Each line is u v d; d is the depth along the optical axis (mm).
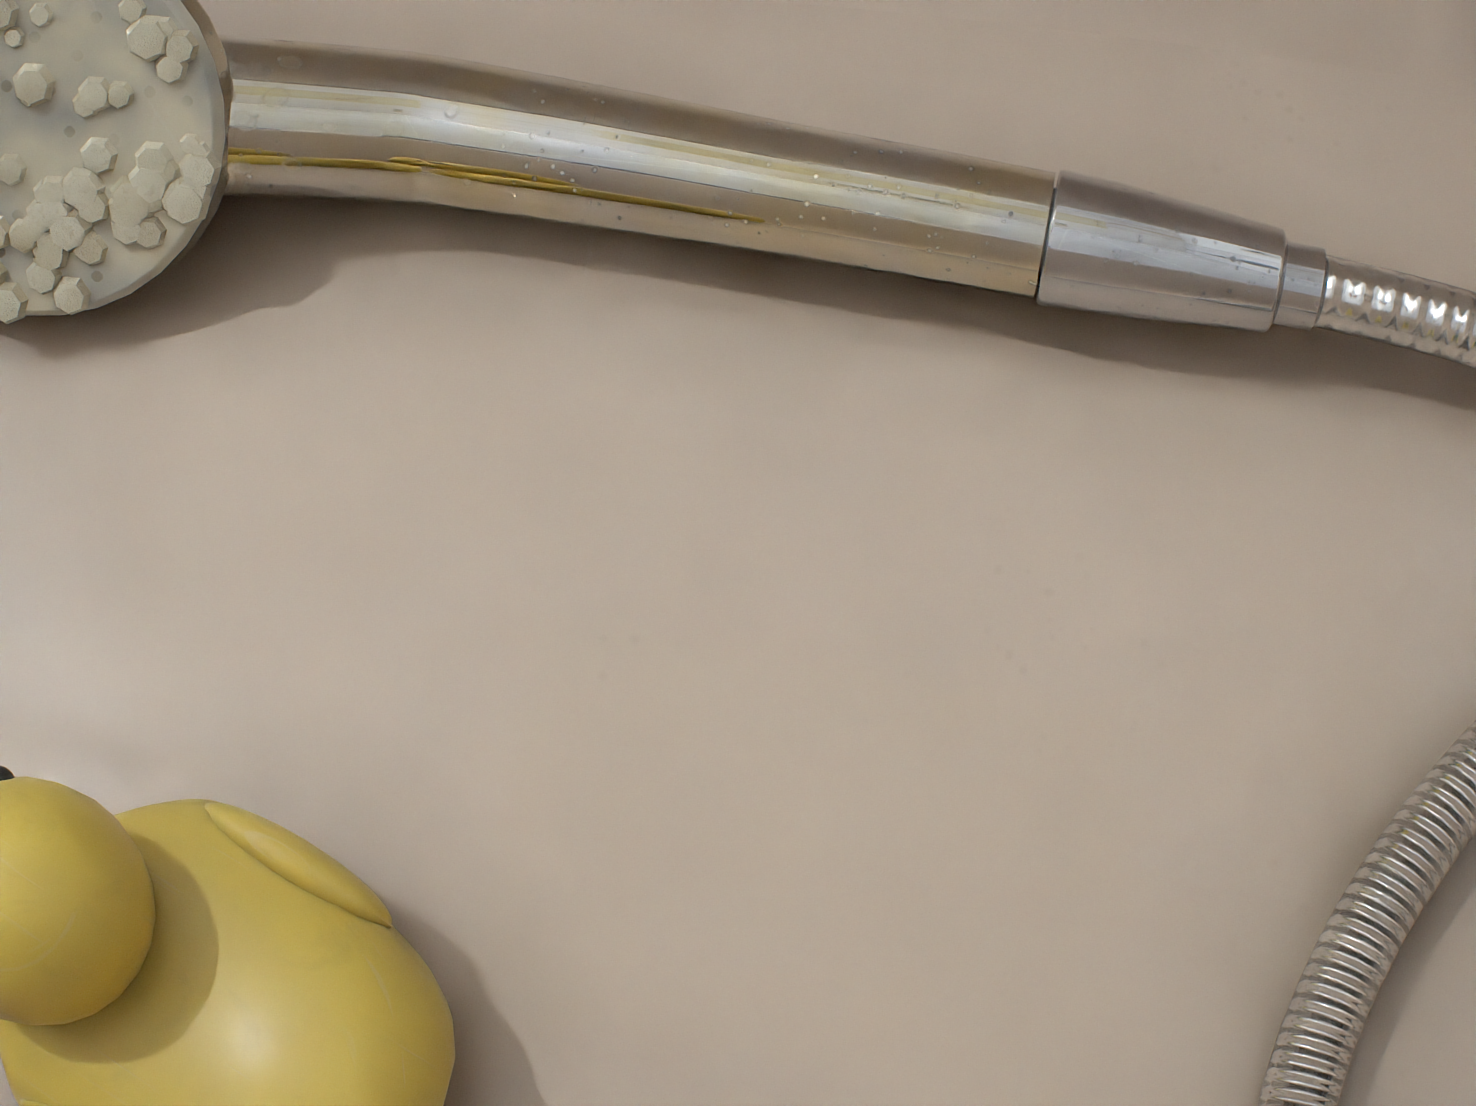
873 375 406
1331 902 370
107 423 408
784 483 400
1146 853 374
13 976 313
